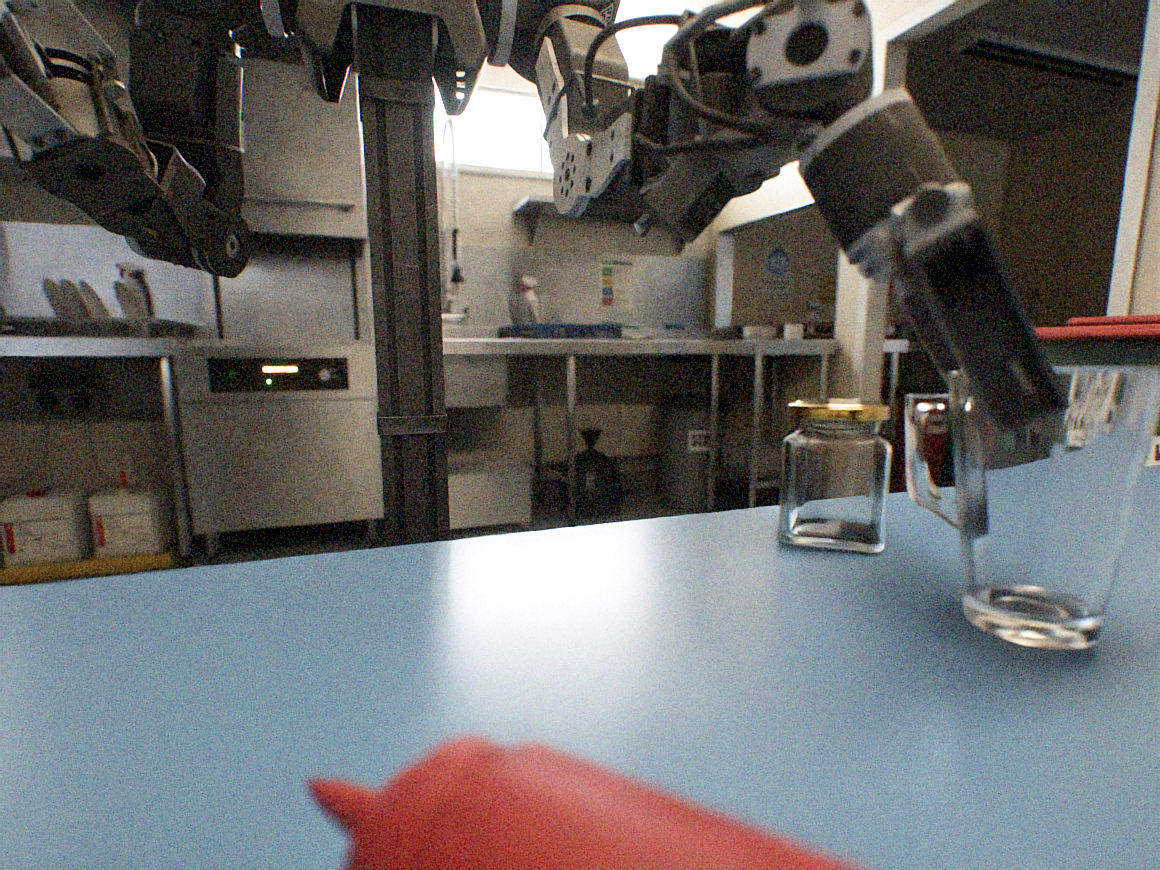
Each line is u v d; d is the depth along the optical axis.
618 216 0.504
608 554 0.410
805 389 3.071
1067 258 4.167
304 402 2.496
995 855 0.165
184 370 2.334
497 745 0.135
